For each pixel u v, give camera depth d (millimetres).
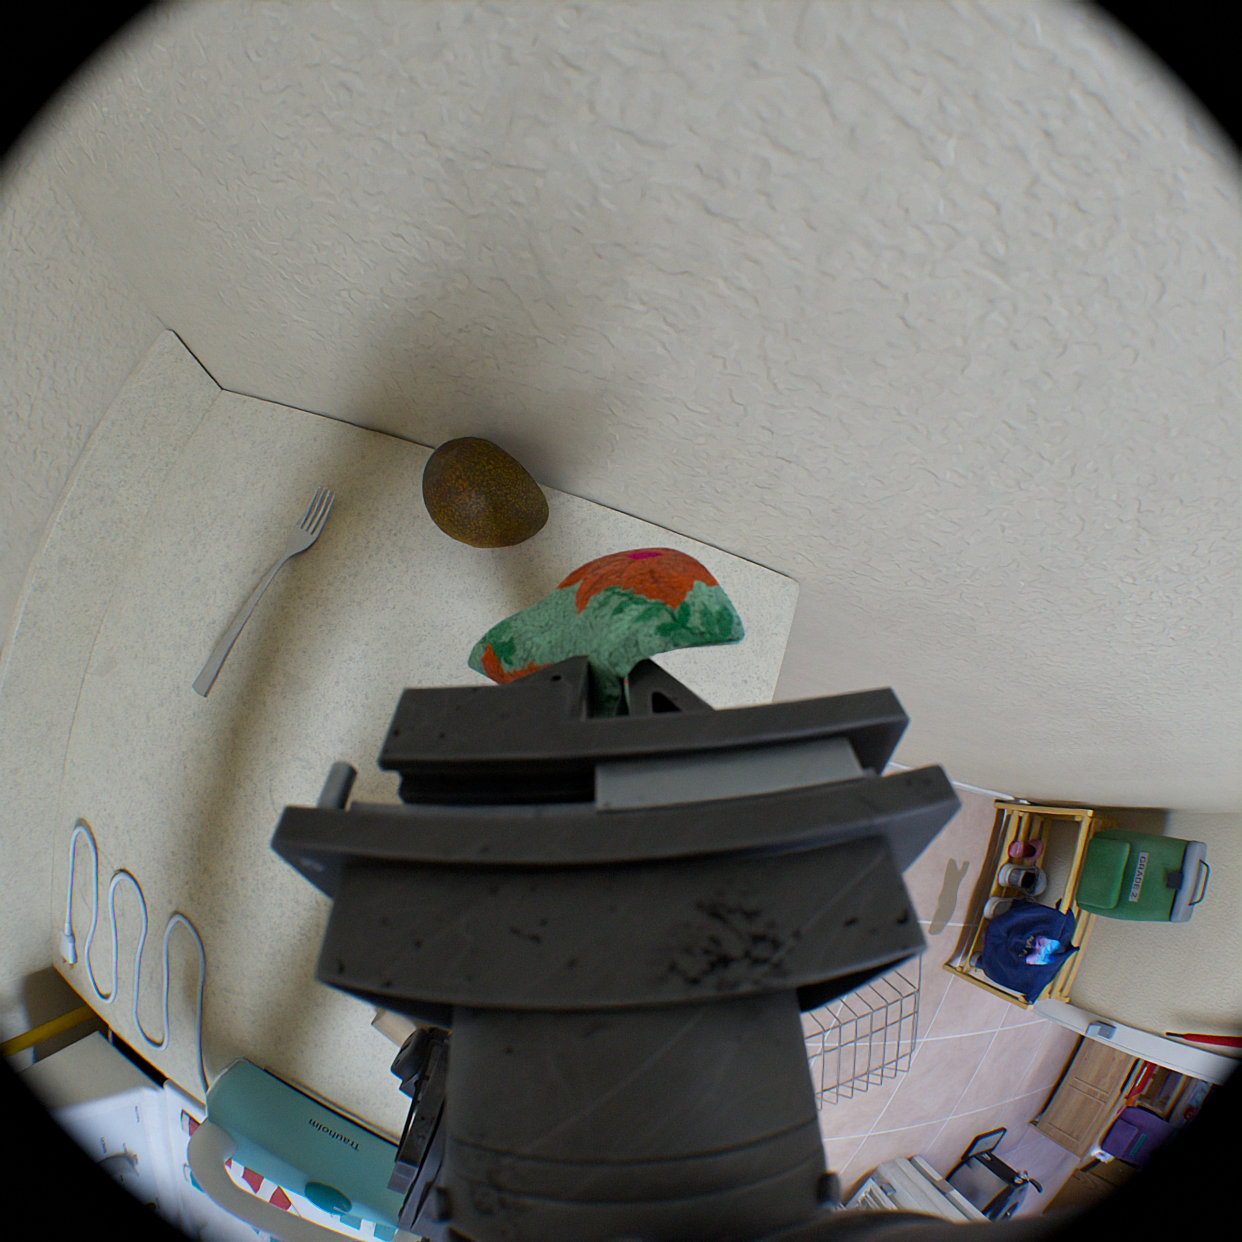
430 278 195
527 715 75
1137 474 133
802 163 101
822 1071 881
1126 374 102
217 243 174
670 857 55
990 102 55
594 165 123
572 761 69
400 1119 224
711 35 68
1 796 161
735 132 98
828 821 56
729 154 107
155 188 122
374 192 145
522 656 146
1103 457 139
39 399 168
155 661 297
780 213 122
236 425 360
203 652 307
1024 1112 890
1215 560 132
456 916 51
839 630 452
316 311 233
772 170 107
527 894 54
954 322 130
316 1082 222
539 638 147
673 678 117
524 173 131
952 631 357
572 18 69
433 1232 70
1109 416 121
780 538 332
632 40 75
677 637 121
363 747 310
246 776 290
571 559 362
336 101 97
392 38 73
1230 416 76
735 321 175
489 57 84
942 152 77
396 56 81
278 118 100
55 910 200
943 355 146
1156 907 544
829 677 620
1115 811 937
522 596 351
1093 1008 628
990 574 262
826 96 77
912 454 204
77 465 229
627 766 69
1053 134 51
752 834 56
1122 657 262
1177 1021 334
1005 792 1158
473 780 76
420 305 216
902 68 59
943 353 145
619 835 57
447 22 69
